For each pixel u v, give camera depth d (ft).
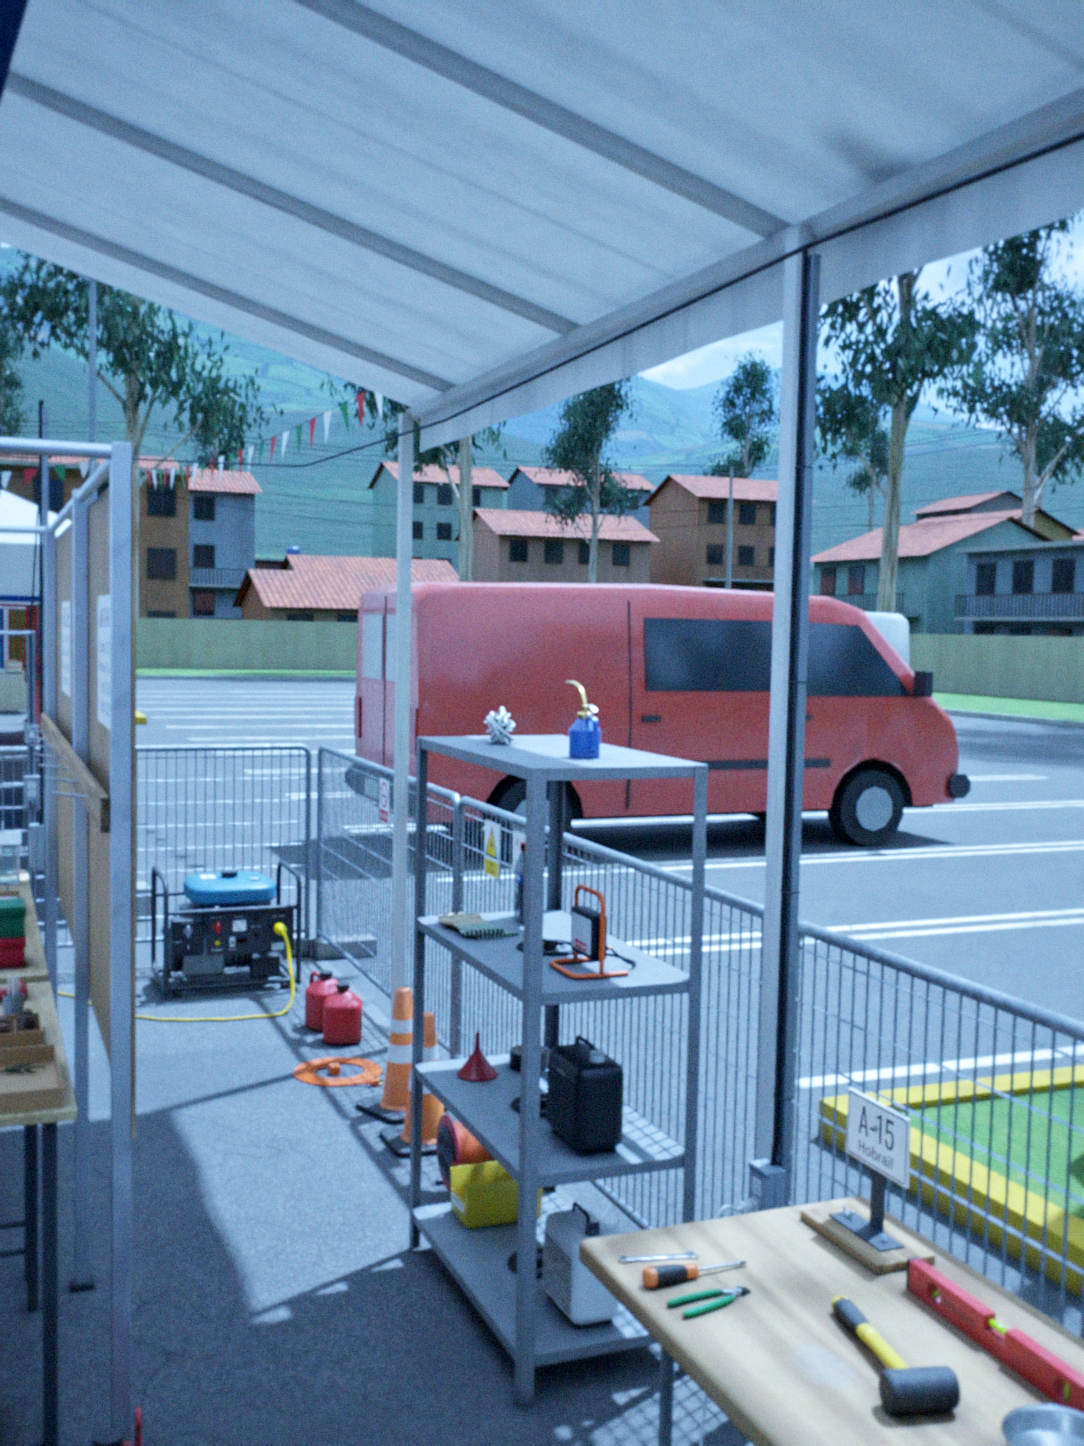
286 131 11.454
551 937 12.490
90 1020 20.883
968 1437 6.203
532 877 10.460
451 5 8.917
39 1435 10.251
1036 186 8.241
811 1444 6.124
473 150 10.837
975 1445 6.143
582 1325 11.200
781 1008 9.910
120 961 8.937
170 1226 13.835
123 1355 9.125
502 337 15.217
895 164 9.141
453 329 15.382
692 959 11.024
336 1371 11.214
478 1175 13.511
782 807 10.256
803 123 8.997
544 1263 11.643
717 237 11.155
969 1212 8.730
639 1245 8.071
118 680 8.807
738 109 9.091
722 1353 6.881
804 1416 6.342
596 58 9.020
